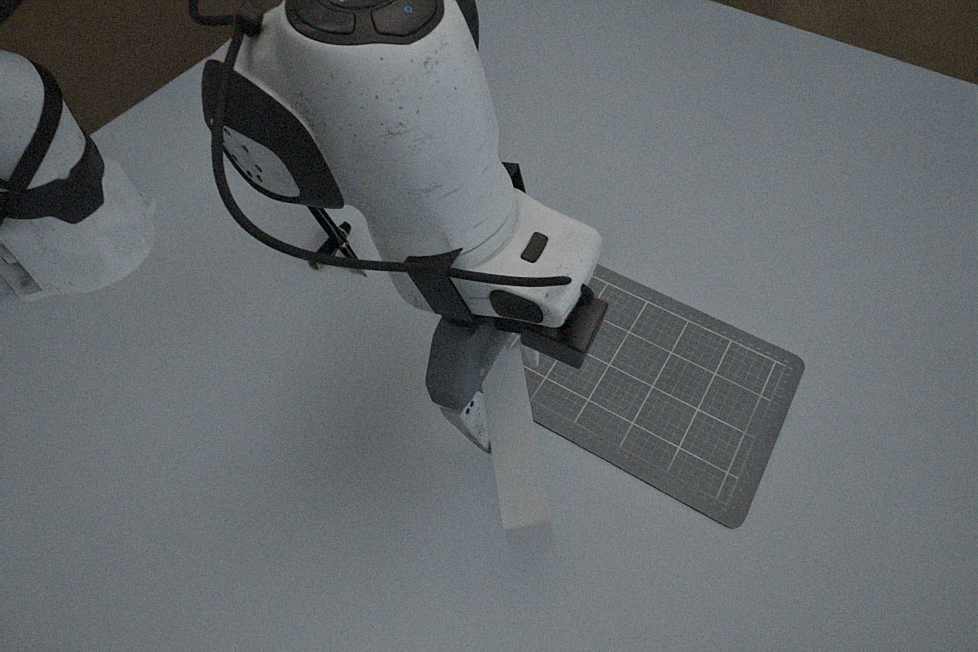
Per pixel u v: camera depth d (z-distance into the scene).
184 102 0.956
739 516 0.622
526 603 0.576
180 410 0.674
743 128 0.952
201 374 0.699
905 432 0.679
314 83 0.295
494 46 1.054
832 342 0.741
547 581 0.587
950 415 0.692
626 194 0.869
